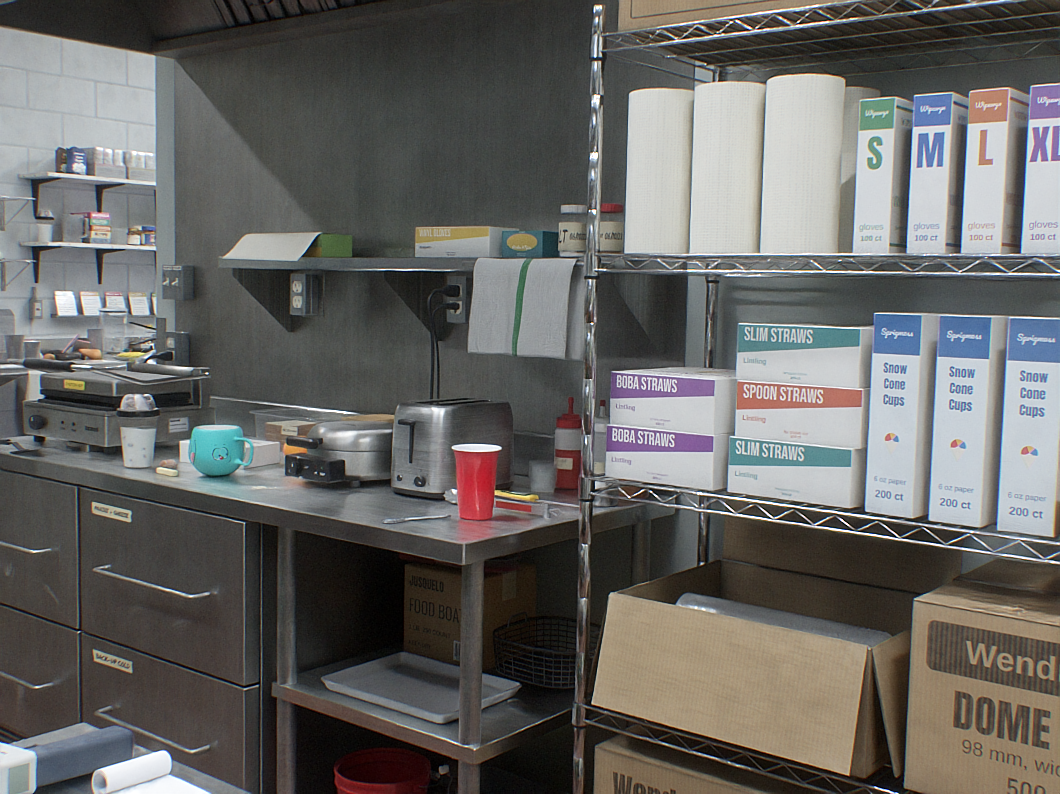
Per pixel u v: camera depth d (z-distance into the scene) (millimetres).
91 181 6743
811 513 2414
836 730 1927
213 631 2560
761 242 2018
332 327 3306
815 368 1986
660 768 2176
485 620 2628
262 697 2544
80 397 3177
